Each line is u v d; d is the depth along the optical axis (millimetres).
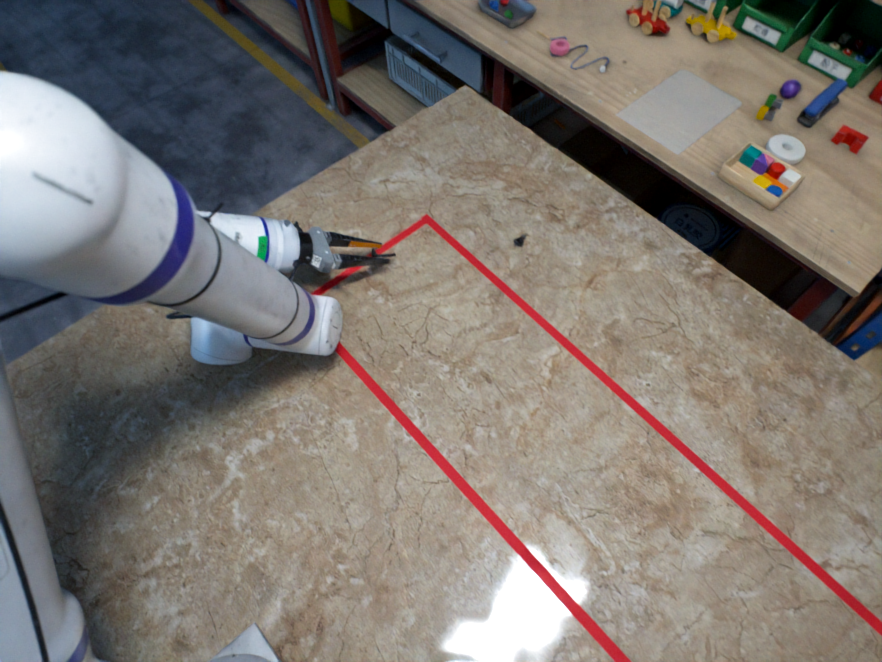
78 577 862
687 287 1113
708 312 1083
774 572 848
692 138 1216
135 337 1078
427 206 1231
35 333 1906
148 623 829
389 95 2201
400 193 1252
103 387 1026
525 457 947
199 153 2332
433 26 1553
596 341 1055
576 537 881
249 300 625
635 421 975
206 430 981
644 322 1074
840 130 1182
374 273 1143
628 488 917
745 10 1359
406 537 886
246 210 2167
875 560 853
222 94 2522
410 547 878
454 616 828
